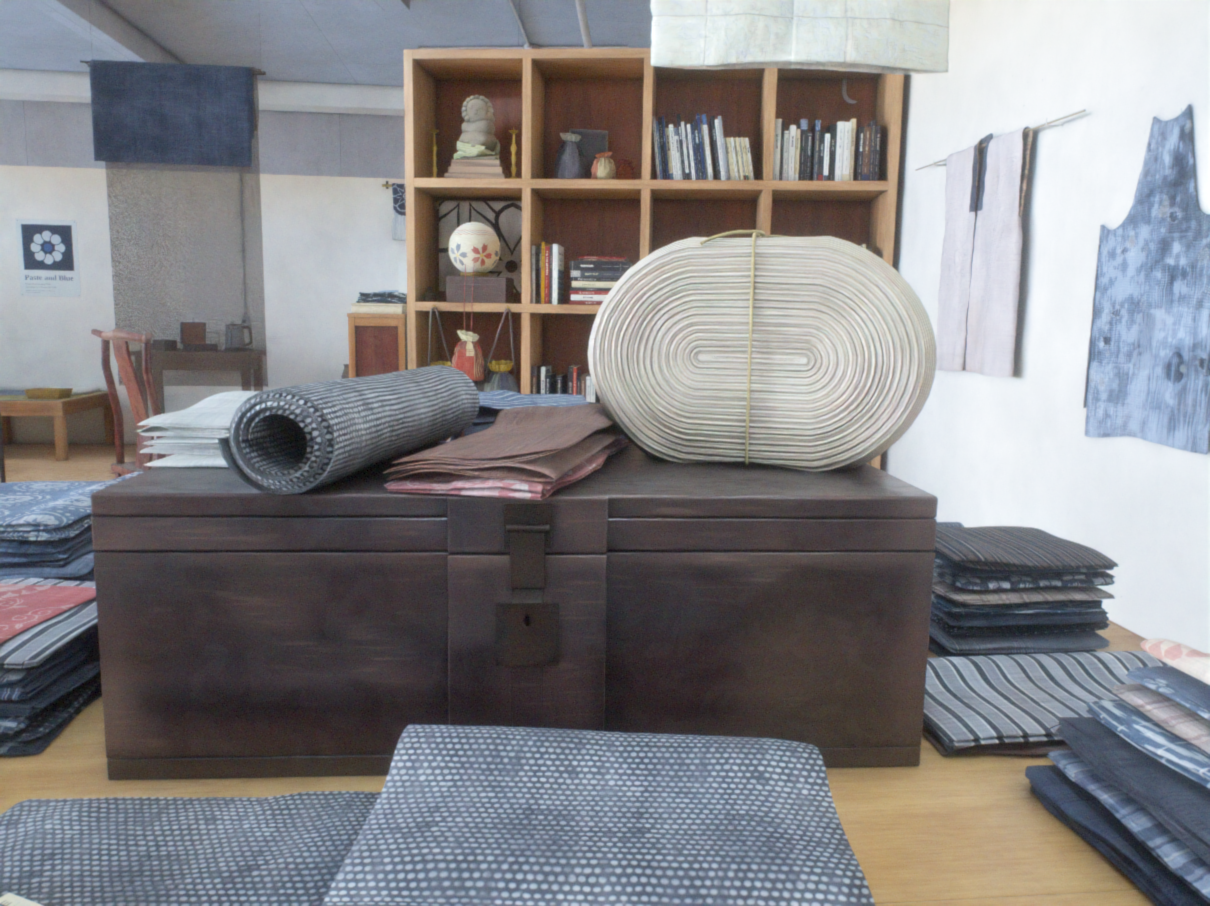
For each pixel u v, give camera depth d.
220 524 0.670
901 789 0.702
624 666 0.708
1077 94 2.818
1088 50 2.765
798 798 0.555
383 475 0.751
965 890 0.579
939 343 3.564
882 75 4.254
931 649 0.990
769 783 0.566
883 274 0.773
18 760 0.721
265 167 7.416
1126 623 2.584
